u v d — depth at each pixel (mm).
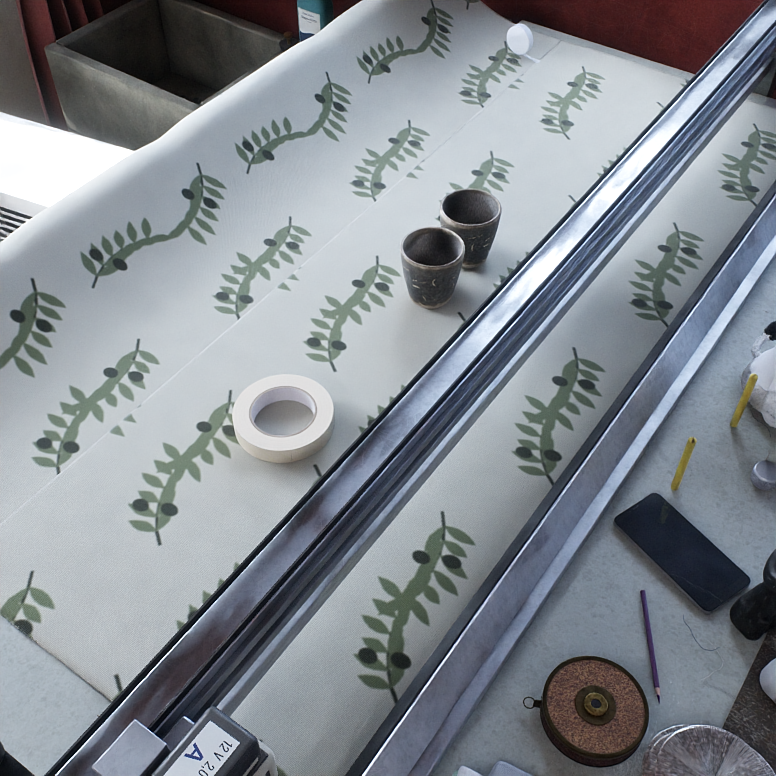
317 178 1503
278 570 840
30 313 1250
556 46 1779
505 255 1382
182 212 1400
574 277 1153
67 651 970
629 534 1057
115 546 1052
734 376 1227
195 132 1455
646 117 1620
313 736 913
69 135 2163
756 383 1177
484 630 946
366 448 932
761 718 926
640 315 1300
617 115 1624
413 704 880
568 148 1560
